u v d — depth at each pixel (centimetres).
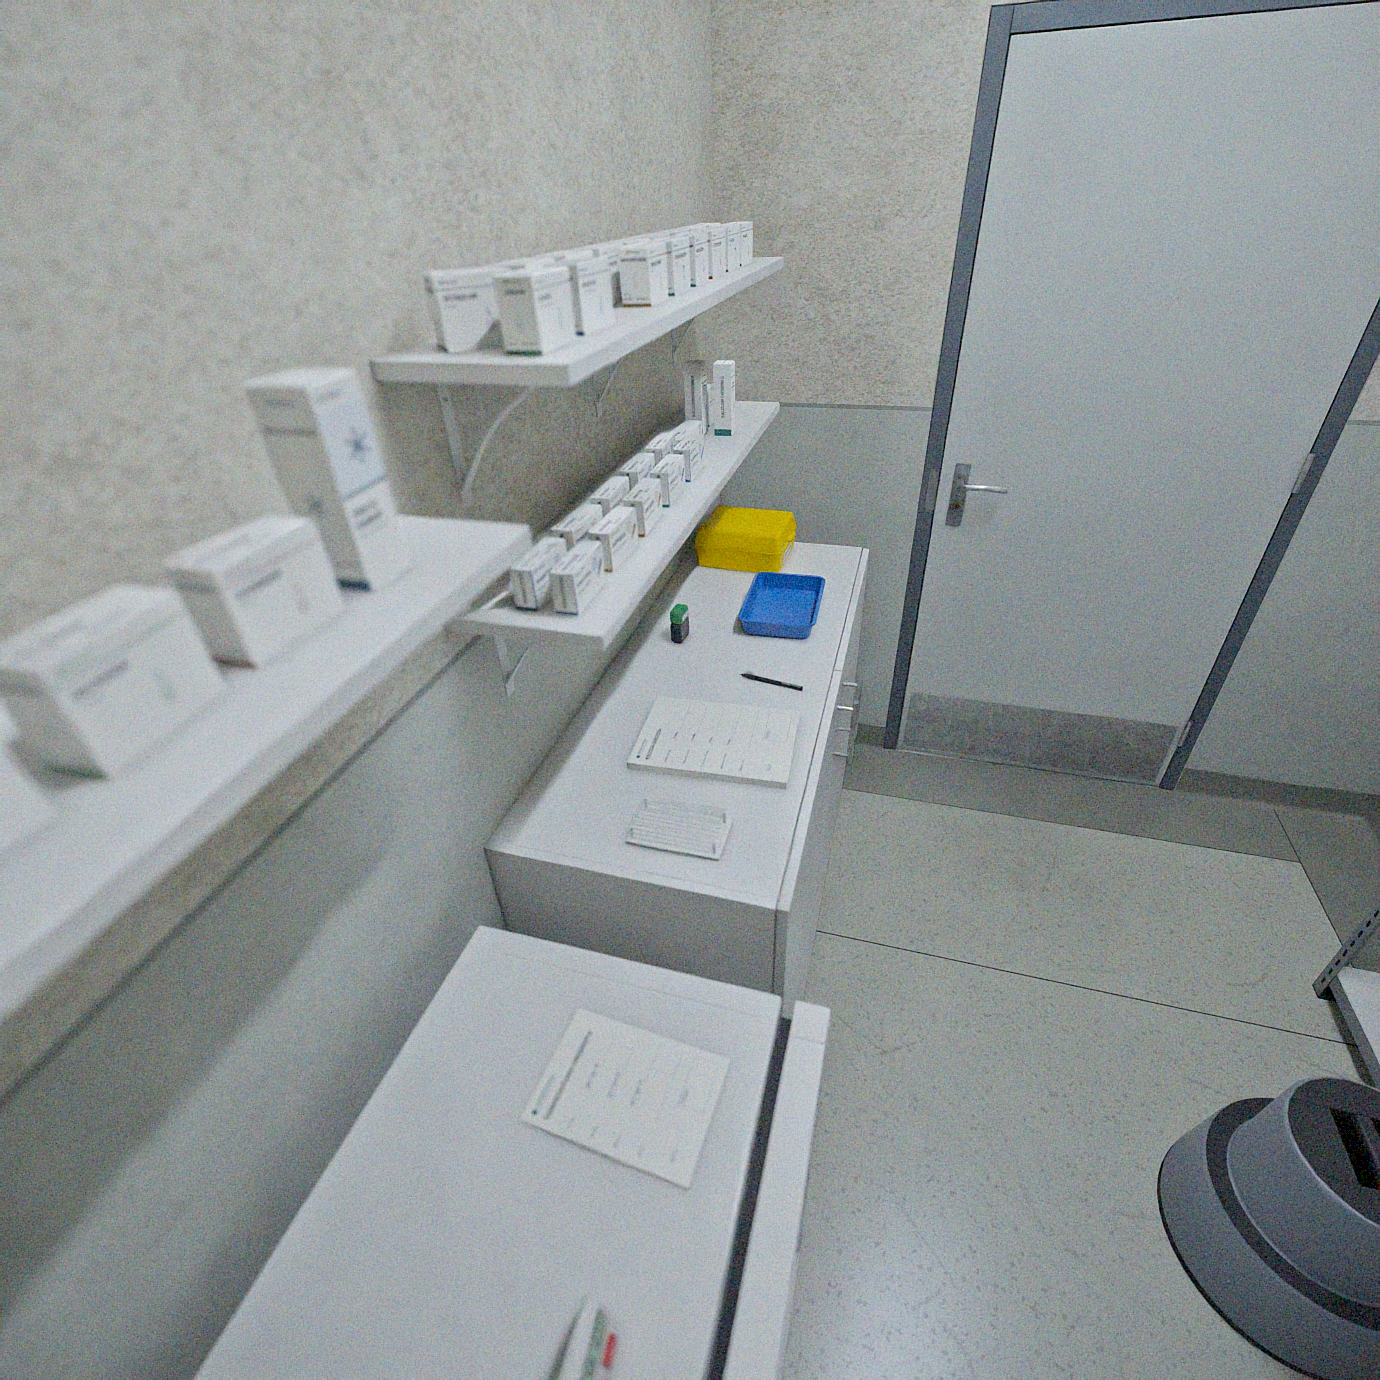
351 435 54.6
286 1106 82.0
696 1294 70.2
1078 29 151.7
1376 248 157.8
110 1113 61.9
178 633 44.1
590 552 97.7
